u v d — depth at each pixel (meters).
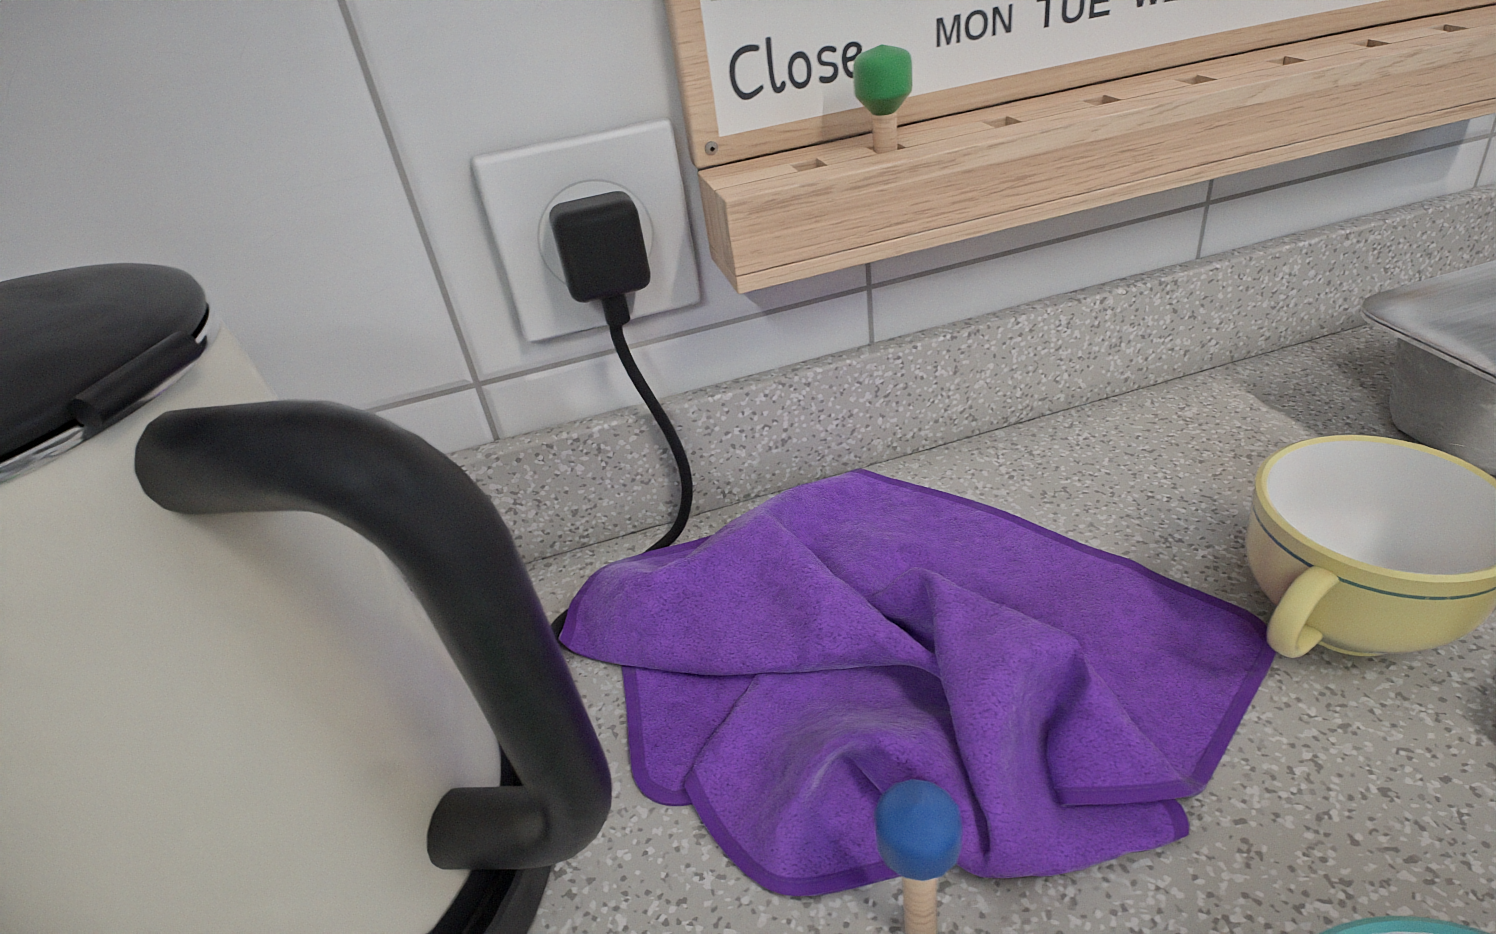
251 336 0.368
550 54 0.345
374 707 0.241
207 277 0.351
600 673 0.384
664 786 0.330
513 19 0.334
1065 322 0.471
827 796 0.309
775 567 0.377
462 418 0.416
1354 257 0.507
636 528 0.461
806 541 0.423
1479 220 0.521
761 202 0.339
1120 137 0.370
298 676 0.218
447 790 0.268
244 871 0.215
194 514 0.194
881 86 0.340
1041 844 0.281
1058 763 0.299
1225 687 0.335
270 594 0.211
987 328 0.458
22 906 0.198
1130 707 0.333
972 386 0.475
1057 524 0.426
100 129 0.314
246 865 0.215
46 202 0.321
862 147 0.369
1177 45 0.405
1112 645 0.357
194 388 0.197
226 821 0.209
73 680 0.180
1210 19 0.403
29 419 0.166
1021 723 0.308
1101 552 0.402
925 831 0.230
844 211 0.351
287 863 0.222
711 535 0.448
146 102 0.314
